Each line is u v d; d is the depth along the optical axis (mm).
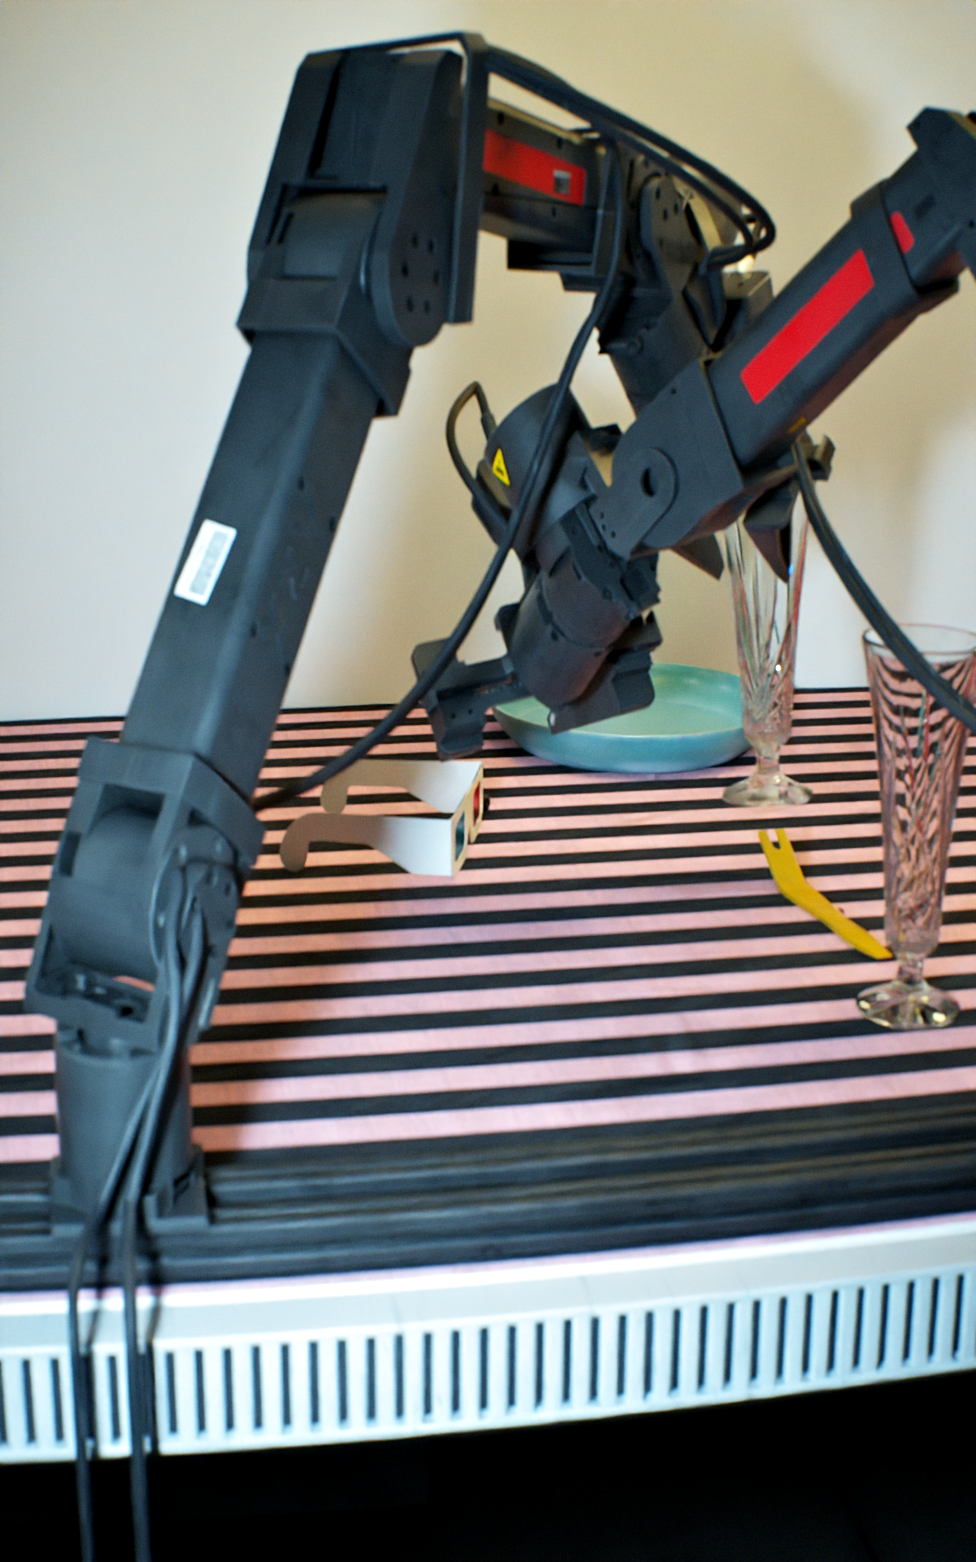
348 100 1062
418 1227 969
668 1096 1146
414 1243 971
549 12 1821
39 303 1791
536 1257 980
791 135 1879
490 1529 2493
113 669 1862
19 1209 975
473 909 1418
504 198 1101
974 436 1962
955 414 1955
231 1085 1154
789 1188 999
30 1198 975
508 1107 1132
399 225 998
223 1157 1072
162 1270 951
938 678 1164
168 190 1793
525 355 1874
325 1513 2450
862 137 1890
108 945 942
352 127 1051
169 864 929
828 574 1962
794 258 1900
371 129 1047
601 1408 955
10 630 1839
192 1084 1154
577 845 1545
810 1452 2639
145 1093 918
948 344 1941
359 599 1889
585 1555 2445
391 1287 959
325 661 1894
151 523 1844
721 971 1316
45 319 1794
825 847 1543
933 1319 983
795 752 1778
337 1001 1267
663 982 1299
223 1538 2438
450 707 1335
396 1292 956
